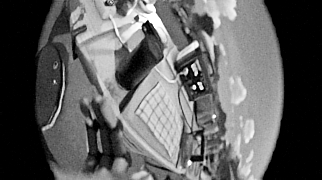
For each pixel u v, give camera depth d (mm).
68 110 394
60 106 259
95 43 180
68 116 380
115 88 212
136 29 358
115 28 225
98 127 71
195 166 483
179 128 373
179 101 500
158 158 260
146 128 234
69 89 441
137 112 220
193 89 564
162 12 3839
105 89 186
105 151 62
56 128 209
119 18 281
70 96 442
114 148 61
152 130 239
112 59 223
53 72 186
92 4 155
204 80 497
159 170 1036
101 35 201
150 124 243
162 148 258
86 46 154
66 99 394
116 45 246
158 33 387
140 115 225
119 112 203
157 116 277
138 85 284
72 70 492
